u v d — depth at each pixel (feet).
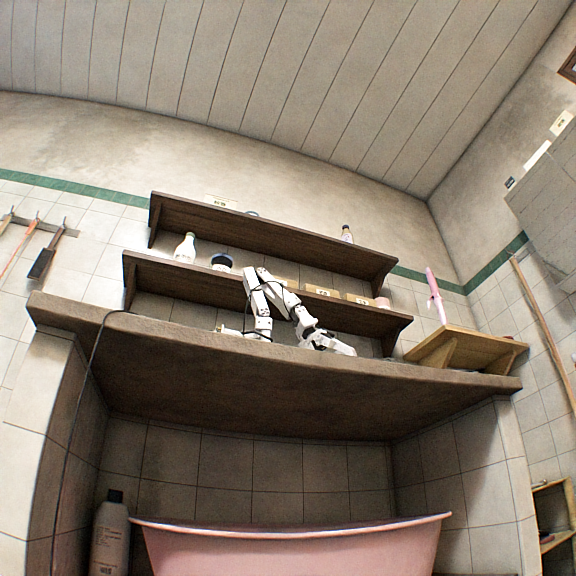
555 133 3.816
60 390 1.283
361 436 3.087
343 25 4.527
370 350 4.088
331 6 4.254
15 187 3.398
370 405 2.267
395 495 3.009
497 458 2.064
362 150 6.605
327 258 4.442
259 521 2.459
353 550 1.444
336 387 1.951
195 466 2.565
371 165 6.901
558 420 3.378
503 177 5.311
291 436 2.995
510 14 3.916
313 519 2.622
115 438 2.426
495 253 5.302
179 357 1.620
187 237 3.640
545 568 2.586
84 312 1.388
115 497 1.959
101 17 3.989
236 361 1.648
